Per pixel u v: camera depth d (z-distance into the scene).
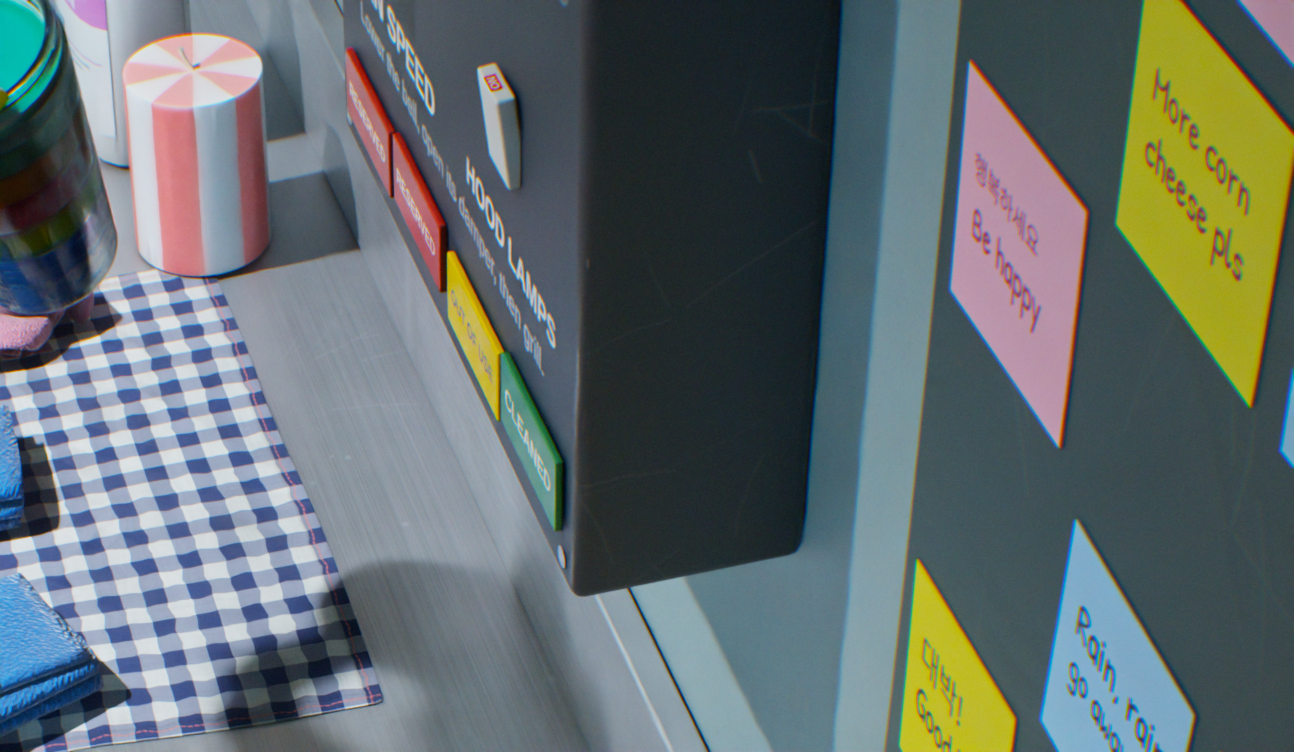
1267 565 0.775
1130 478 0.845
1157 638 0.848
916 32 0.960
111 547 1.560
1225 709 0.814
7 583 1.504
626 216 1.043
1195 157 0.768
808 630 1.173
